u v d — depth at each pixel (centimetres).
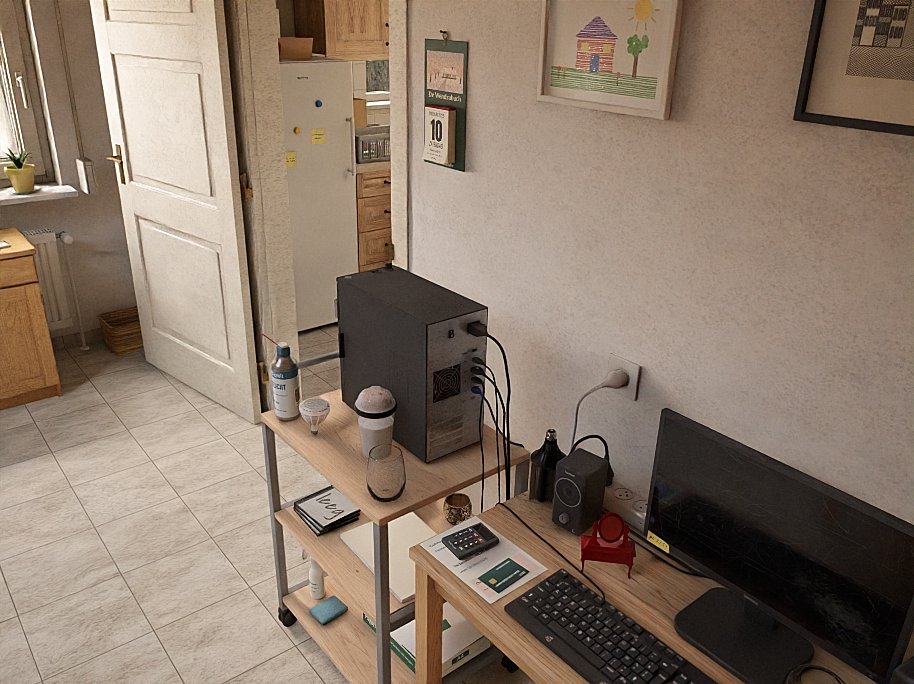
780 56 123.3
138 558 253.0
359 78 460.0
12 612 229.4
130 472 298.9
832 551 112.2
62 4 351.9
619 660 122.3
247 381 326.2
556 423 188.4
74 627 224.5
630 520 156.7
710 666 123.8
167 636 222.2
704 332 147.7
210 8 267.0
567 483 150.9
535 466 161.6
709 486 127.3
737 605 134.8
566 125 162.7
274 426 193.3
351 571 188.2
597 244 163.9
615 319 165.0
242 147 292.6
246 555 255.6
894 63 109.8
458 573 142.9
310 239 404.4
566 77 158.7
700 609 133.8
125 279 412.2
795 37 120.7
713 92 134.1
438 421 175.3
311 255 408.0
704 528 130.3
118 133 338.5
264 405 339.3
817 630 117.4
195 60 282.4
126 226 359.9
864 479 129.2
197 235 318.5
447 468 177.2
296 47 389.2
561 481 151.8
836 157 120.2
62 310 384.0
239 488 290.7
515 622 131.9
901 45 108.5
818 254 126.2
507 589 139.2
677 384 155.9
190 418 338.4
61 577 243.8
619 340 165.5
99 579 243.4
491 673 212.4
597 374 173.2
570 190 166.3
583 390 178.1
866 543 107.6
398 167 214.1
